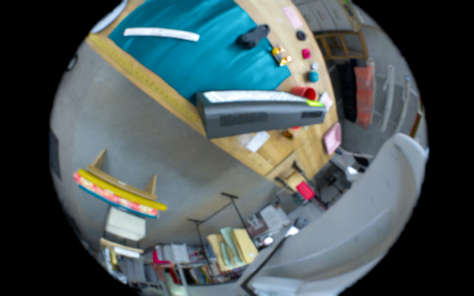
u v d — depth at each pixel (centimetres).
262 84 50.5
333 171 456.4
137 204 109.7
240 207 291.2
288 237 9.3
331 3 39.3
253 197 283.7
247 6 28.1
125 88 89.4
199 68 38.6
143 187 159.5
